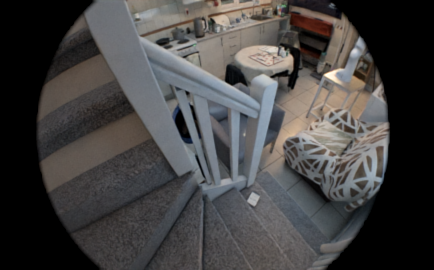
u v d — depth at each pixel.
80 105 0.467
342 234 1.196
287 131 2.177
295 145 1.468
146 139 0.587
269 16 2.988
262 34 2.922
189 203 0.783
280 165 1.859
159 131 0.428
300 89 2.756
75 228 0.544
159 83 2.645
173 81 0.384
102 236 0.538
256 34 2.855
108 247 0.510
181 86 0.405
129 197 0.602
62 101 0.491
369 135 1.225
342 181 1.077
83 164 0.520
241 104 0.590
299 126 2.209
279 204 1.404
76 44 0.446
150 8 2.199
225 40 2.626
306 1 2.372
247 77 2.050
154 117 0.390
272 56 2.065
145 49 0.298
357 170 0.974
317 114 2.318
